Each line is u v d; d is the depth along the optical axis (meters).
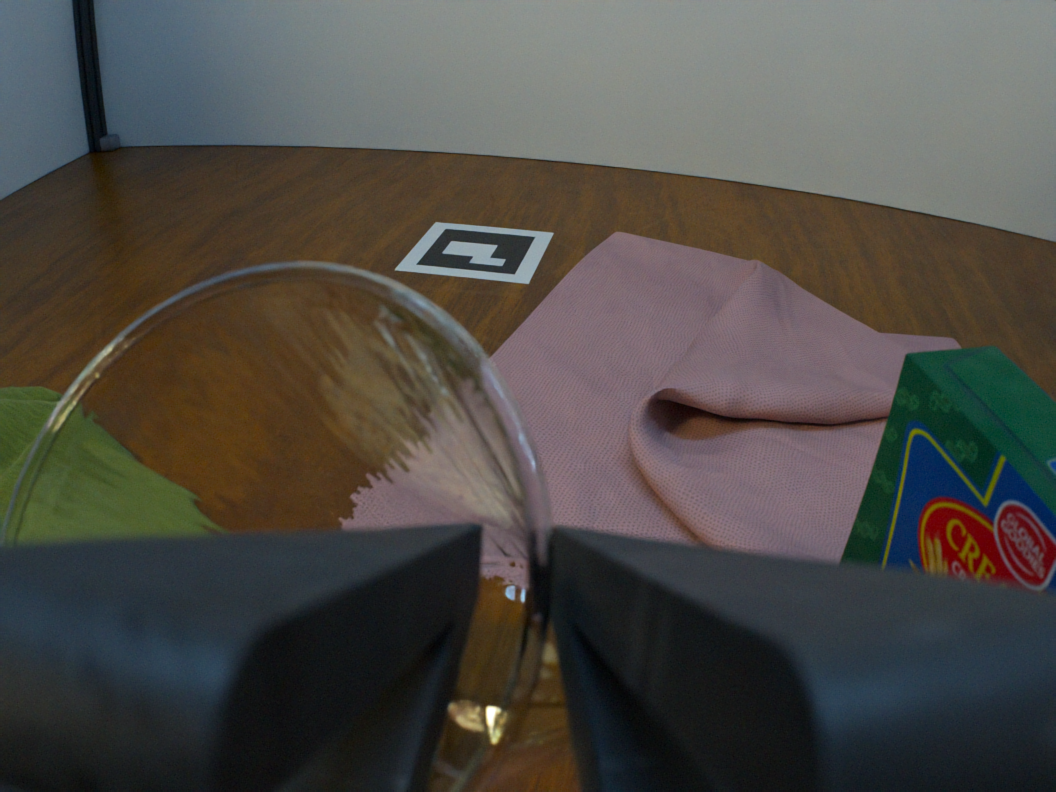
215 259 0.576
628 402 0.413
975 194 0.660
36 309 0.515
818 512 0.333
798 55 0.650
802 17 0.631
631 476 0.362
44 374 0.439
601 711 0.075
